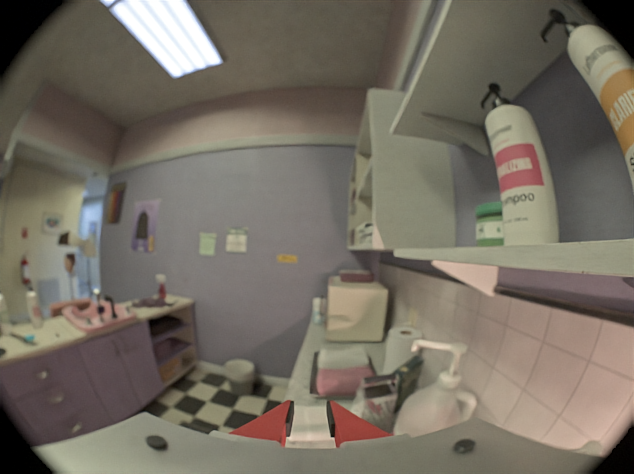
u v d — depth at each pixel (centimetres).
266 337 168.8
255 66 142.1
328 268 169.0
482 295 39.8
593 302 11.1
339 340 105.6
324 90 177.5
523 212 17.1
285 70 151.9
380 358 86.9
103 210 188.1
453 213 56.3
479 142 37.5
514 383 21.3
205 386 141.6
